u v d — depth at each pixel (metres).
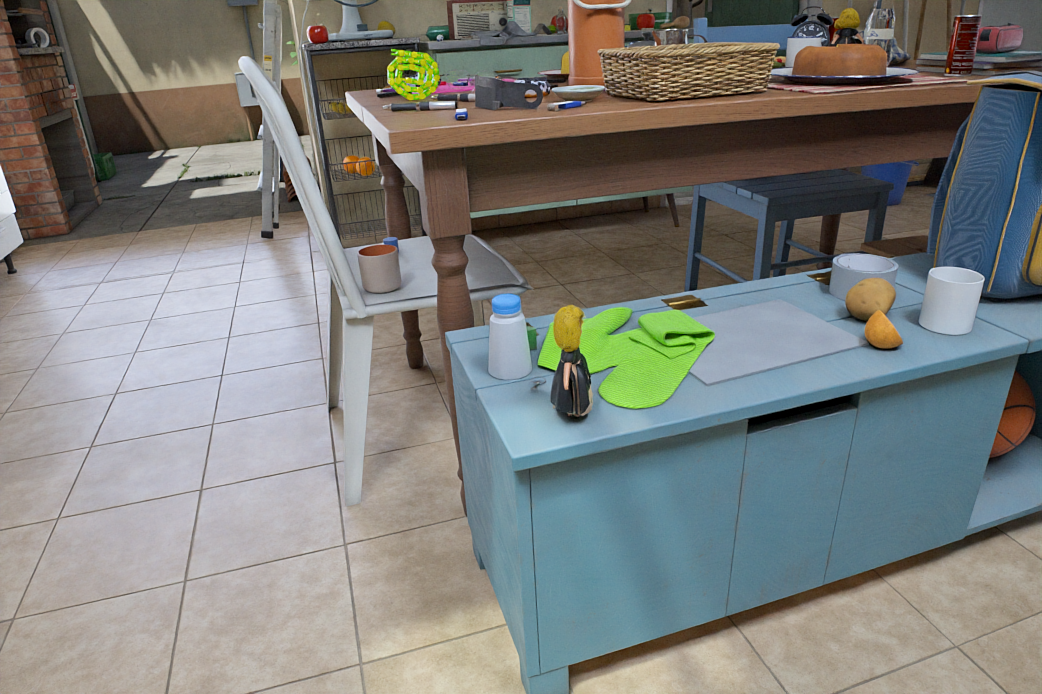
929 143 1.366
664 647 1.079
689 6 4.558
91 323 2.472
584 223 3.350
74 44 5.956
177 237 3.510
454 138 1.027
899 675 1.005
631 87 1.199
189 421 1.795
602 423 0.830
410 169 1.363
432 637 1.120
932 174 3.659
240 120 6.615
